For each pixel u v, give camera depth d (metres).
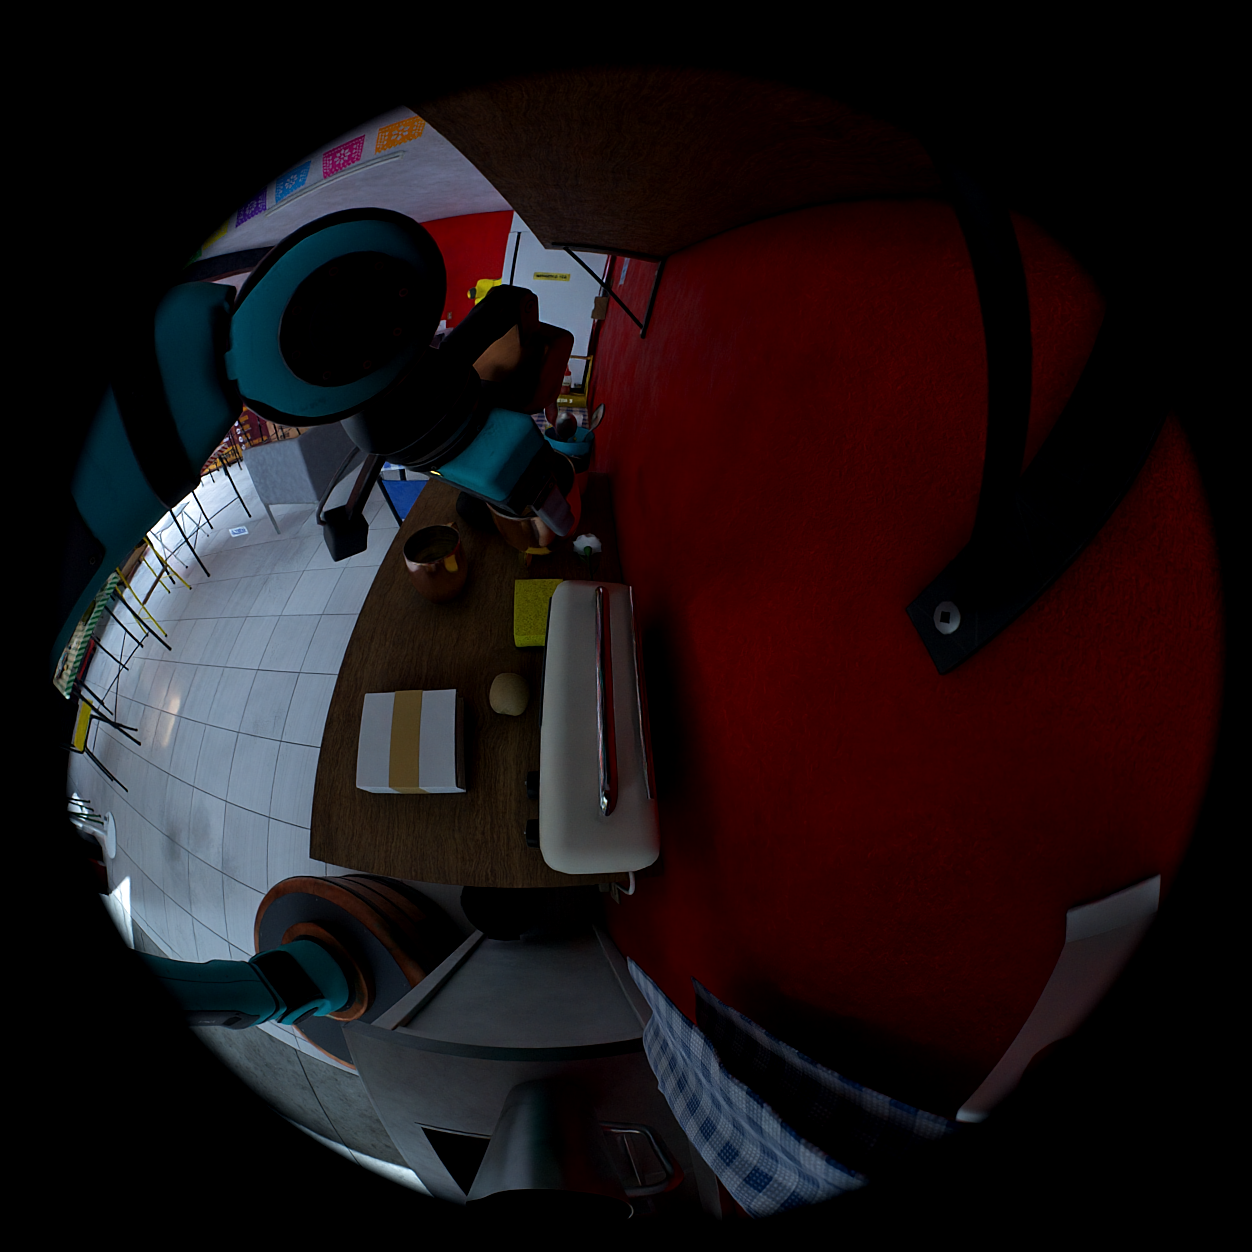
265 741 0.820
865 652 0.108
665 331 0.316
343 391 0.062
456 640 0.416
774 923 0.134
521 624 0.416
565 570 0.528
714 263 0.172
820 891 0.110
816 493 0.129
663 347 0.327
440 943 0.552
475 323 0.108
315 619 1.199
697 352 0.234
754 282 0.132
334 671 1.104
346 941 0.346
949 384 0.053
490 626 0.440
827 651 0.128
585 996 0.355
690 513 0.271
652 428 0.379
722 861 0.200
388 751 0.284
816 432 0.122
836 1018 0.069
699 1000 0.117
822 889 0.110
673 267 0.268
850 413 0.100
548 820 0.196
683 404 0.276
